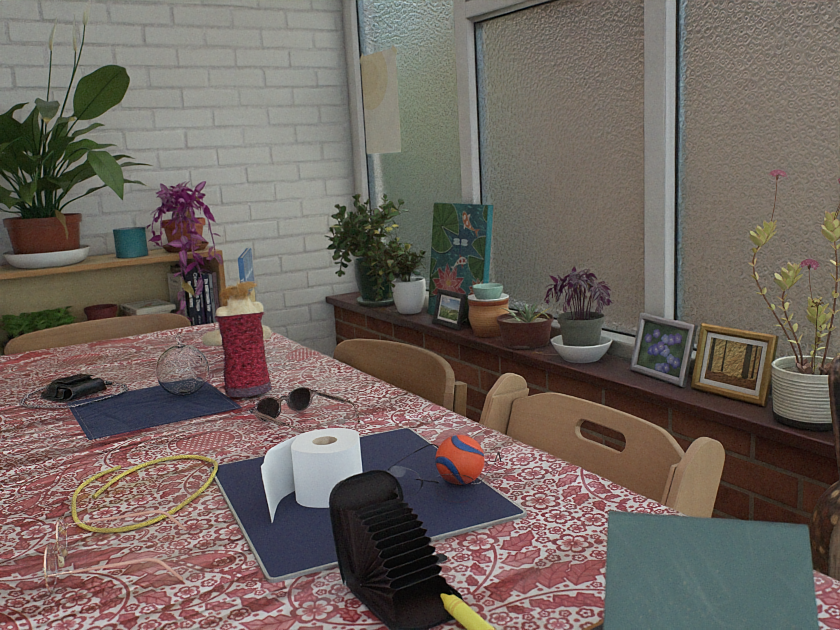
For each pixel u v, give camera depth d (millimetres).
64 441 1334
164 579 868
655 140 2000
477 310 2513
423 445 1213
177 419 1414
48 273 2627
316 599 812
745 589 545
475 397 2622
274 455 1031
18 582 877
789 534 560
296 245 3368
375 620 769
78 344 2061
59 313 2783
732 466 1766
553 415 1356
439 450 1053
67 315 2771
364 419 1361
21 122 2787
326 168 3391
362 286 3149
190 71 3052
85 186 2919
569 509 981
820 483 1590
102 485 1138
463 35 2628
